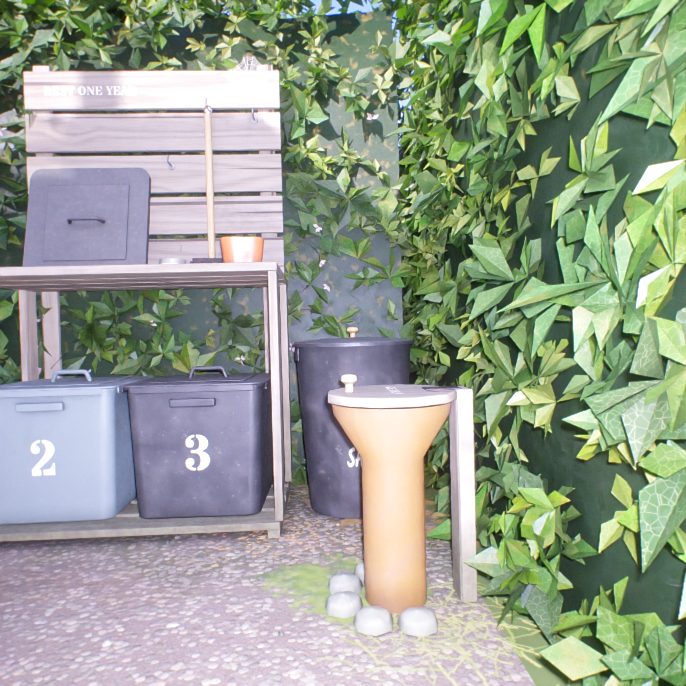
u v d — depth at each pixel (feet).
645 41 1.711
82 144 5.429
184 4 6.628
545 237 2.904
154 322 5.660
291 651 2.688
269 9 5.866
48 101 5.407
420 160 5.474
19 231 5.802
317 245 5.964
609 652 1.958
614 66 1.884
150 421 4.311
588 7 1.961
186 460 4.338
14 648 2.779
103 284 4.907
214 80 5.477
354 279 5.979
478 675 2.462
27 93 5.397
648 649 1.657
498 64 3.022
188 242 5.492
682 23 1.692
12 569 3.751
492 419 3.067
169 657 2.664
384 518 3.022
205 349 5.929
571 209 2.576
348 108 5.663
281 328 5.365
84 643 2.808
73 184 5.335
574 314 1.964
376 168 5.938
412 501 3.033
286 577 3.508
